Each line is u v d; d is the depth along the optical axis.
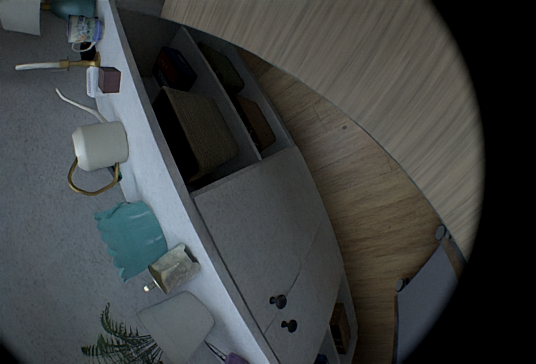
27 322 0.216
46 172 0.419
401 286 0.430
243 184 0.387
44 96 0.474
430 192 0.136
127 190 0.497
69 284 0.344
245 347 0.271
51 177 0.425
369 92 0.180
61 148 0.474
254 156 0.522
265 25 0.256
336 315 0.589
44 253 0.336
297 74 0.249
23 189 0.354
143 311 0.300
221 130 0.518
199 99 0.509
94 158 0.340
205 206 0.301
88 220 0.458
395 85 0.150
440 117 0.112
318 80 0.229
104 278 0.415
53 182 0.425
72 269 0.369
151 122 0.299
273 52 0.265
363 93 0.186
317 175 0.745
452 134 0.102
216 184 0.363
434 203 0.132
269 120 0.771
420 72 0.118
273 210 0.421
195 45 0.577
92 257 0.421
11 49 0.396
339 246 0.712
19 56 0.421
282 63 0.261
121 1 0.390
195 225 0.274
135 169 0.396
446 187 0.116
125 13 0.431
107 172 0.555
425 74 0.113
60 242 0.378
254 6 0.255
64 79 0.547
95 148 0.335
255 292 0.287
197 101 0.496
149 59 0.696
